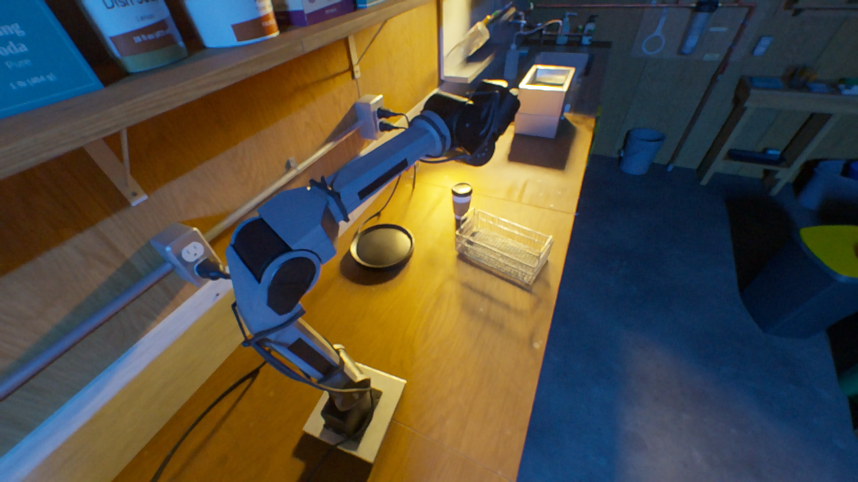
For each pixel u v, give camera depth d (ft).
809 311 4.707
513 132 4.553
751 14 6.376
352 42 2.737
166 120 1.669
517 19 6.610
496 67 6.769
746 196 7.785
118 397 1.766
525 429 1.892
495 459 1.795
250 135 2.119
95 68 1.315
